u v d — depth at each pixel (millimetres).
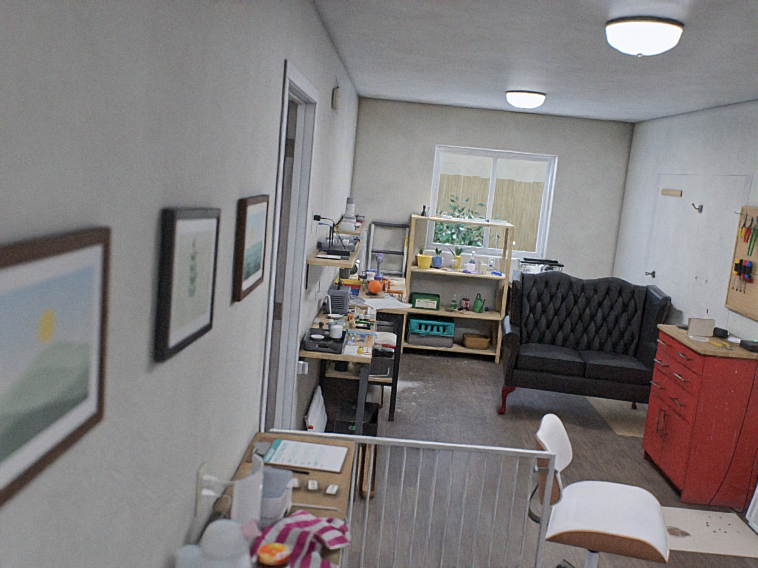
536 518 3078
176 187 1372
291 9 2517
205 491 1812
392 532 3615
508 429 5266
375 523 3690
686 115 5844
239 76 1813
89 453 1067
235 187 1889
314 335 4078
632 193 6972
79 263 921
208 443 1859
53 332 866
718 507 4272
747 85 4190
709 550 3728
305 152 3486
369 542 3498
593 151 7168
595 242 7306
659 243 6161
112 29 1003
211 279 1638
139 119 1141
